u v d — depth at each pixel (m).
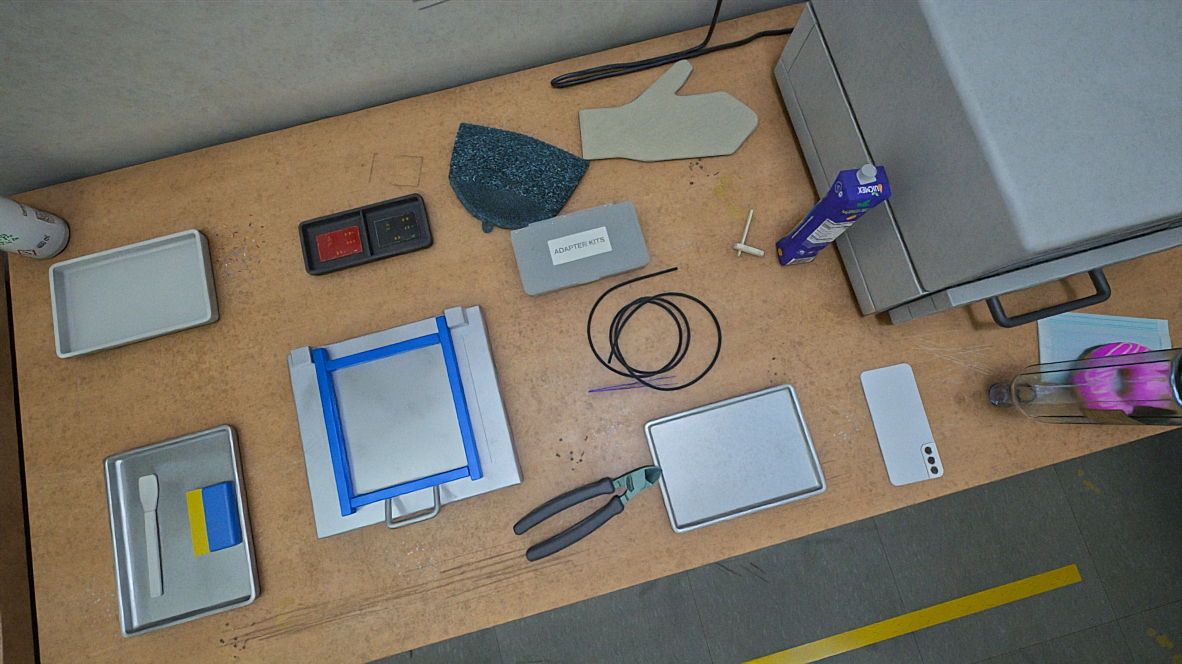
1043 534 1.289
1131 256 0.448
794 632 1.252
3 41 0.431
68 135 0.544
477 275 0.577
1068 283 0.573
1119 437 0.544
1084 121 0.350
